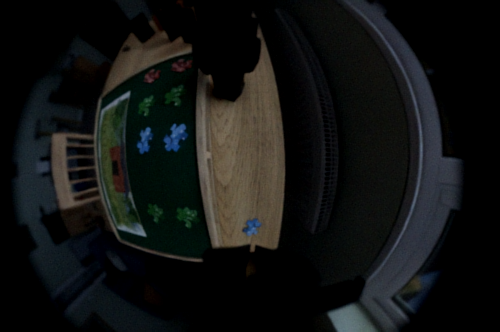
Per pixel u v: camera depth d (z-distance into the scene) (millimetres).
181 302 621
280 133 186
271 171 198
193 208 162
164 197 158
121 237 177
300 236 425
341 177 220
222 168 195
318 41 116
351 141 172
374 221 107
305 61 159
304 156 293
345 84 130
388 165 82
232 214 211
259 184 202
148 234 172
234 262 54
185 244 176
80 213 636
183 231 170
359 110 124
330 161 208
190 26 80
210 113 177
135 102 125
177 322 410
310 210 262
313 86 177
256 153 192
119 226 168
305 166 292
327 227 263
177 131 139
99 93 618
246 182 200
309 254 330
